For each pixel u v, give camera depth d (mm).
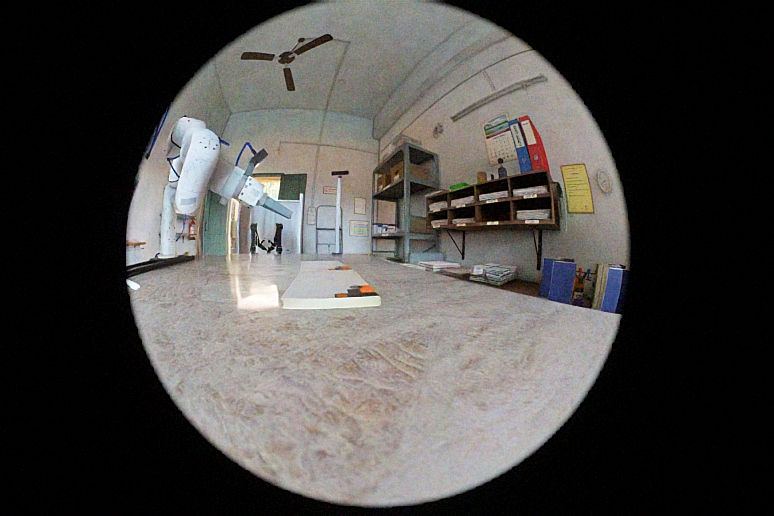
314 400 72
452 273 1117
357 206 3099
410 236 1570
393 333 167
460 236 1464
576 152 357
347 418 62
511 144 852
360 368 110
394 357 125
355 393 84
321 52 1134
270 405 57
